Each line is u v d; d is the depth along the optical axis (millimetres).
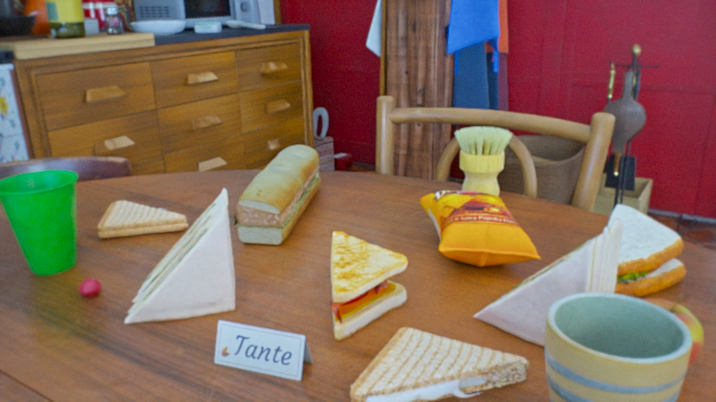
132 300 614
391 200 887
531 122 935
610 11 2794
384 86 2841
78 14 2046
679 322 389
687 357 362
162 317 572
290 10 3821
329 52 3749
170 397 465
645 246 609
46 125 2035
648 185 2778
